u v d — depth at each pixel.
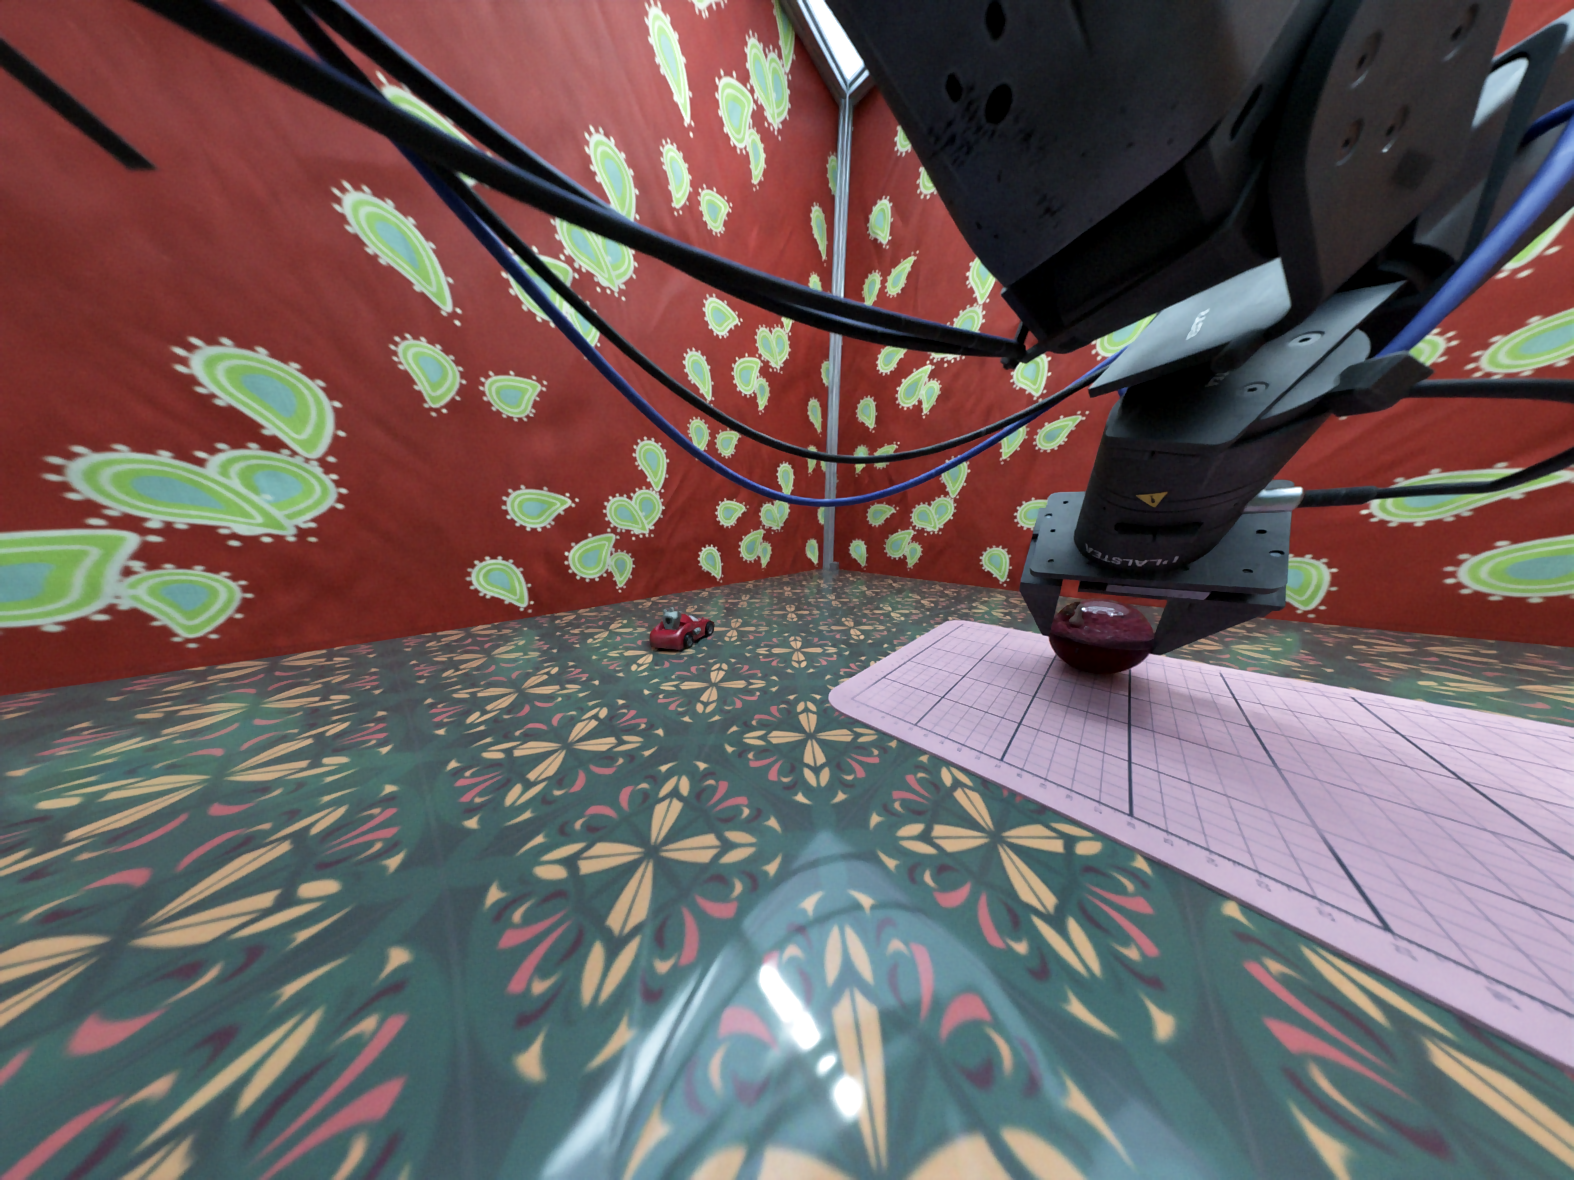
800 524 0.843
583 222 0.102
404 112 0.093
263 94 0.333
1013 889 0.141
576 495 0.493
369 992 0.119
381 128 0.090
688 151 0.541
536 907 0.134
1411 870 0.165
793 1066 0.099
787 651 0.368
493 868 0.149
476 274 0.405
